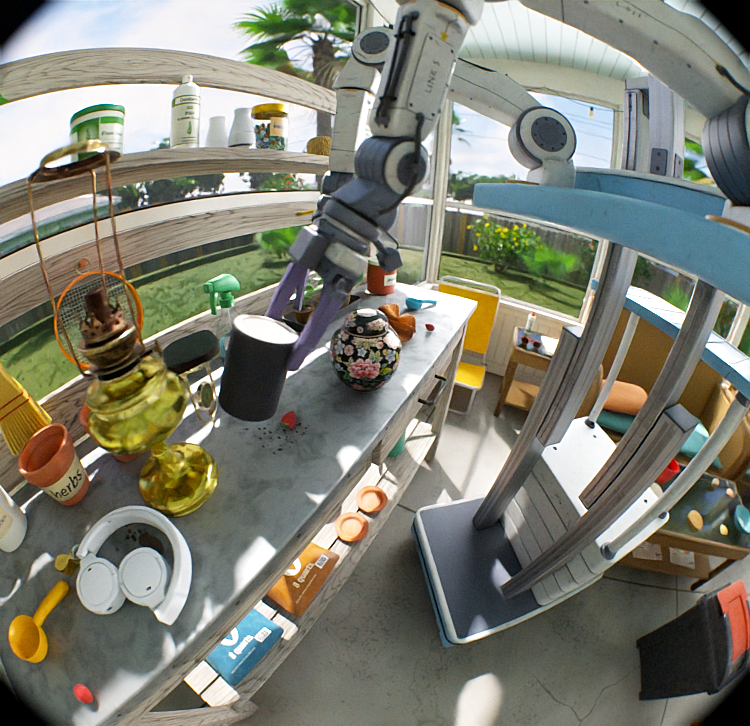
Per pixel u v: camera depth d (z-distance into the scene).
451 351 0.890
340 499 0.482
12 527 0.150
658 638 0.386
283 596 0.657
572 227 0.263
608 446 0.777
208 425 0.456
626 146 0.282
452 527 0.962
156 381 0.254
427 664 0.650
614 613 0.653
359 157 0.257
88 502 0.273
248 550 0.283
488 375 2.260
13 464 0.226
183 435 0.428
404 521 1.203
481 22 0.741
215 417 0.475
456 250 7.553
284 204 0.688
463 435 1.687
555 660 0.565
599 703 0.318
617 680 0.373
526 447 0.696
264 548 0.289
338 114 0.388
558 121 0.284
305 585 0.699
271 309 0.351
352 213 0.258
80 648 0.098
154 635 0.160
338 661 0.660
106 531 0.234
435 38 0.155
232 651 0.471
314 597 0.723
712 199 0.146
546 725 0.326
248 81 0.418
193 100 0.285
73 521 0.236
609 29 0.071
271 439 0.444
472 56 1.150
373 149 0.240
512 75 1.135
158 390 0.262
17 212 0.160
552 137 0.302
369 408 0.523
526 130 0.314
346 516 0.985
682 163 0.183
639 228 0.171
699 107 0.069
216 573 0.249
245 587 0.244
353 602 0.872
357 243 0.279
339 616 0.818
